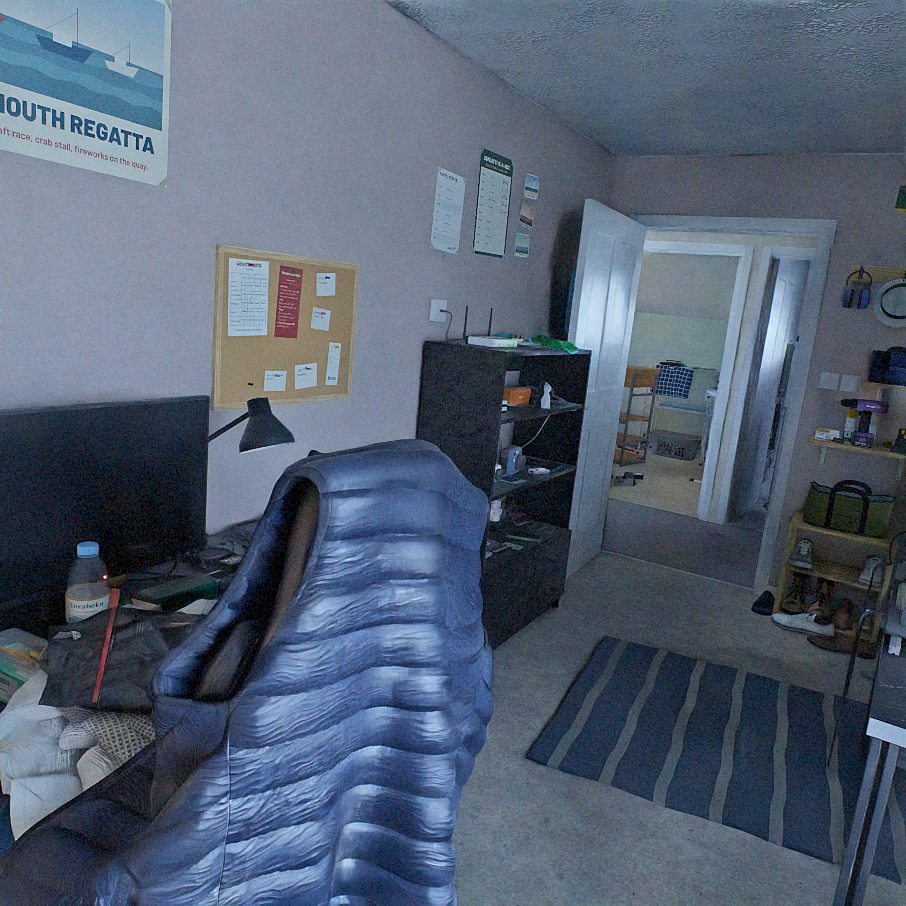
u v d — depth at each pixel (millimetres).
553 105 3364
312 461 895
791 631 3724
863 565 3904
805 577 3932
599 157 4087
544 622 3541
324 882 937
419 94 2603
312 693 882
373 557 922
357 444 2669
